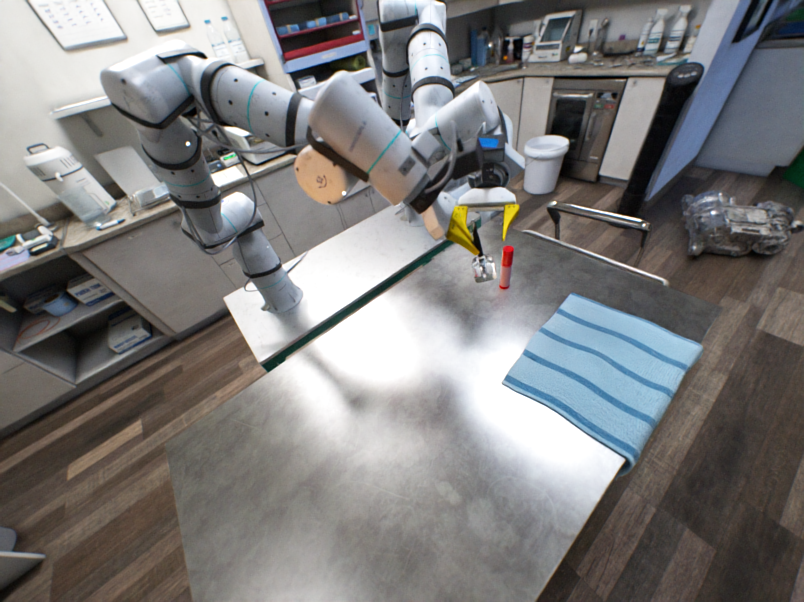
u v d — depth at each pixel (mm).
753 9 1690
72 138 1814
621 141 2527
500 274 836
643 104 2290
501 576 446
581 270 865
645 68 2189
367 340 811
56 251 1588
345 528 520
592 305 764
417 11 771
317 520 535
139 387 2009
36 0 1519
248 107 544
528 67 2867
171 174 669
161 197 1807
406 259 1239
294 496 569
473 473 547
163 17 1809
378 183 484
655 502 1160
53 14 1568
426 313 845
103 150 1919
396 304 891
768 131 2380
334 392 714
